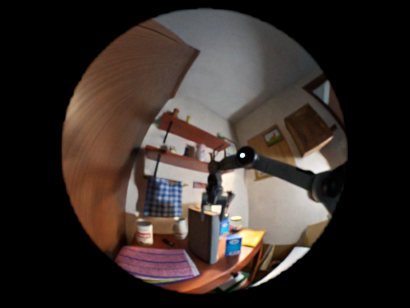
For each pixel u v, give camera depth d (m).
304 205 0.248
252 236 0.218
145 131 0.415
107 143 0.099
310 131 0.281
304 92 0.325
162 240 0.193
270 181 0.694
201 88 0.916
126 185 0.256
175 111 0.585
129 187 0.295
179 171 0.531
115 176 0.154
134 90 0.125
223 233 0.305
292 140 0.561
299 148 0.434
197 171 0.616
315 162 0.276
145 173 0.389
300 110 0.357
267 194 0.665
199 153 0.544
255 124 1.090
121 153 0.184
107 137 0.095
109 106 0.069
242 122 1.348
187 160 0.418
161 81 0.260
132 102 0.149
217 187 0.211
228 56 0.483
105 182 0.096
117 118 0.113
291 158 0.526
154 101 0.335
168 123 0.510
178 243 0.207
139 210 0.273
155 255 0.079
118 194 0.167
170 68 0.240
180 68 0.370
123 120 0.144
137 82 0.115
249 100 1.003
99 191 0.066
